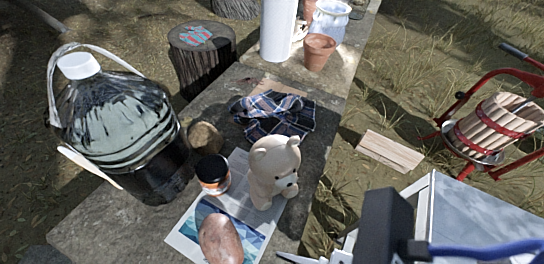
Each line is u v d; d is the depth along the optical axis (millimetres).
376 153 1362
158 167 333
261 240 393
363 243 143
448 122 1422
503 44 1085
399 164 1315
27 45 1972
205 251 339
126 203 420
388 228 138
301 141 547
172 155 352
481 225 410
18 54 1873
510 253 102
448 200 440
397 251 133
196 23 1529
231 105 575
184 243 381
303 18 993
